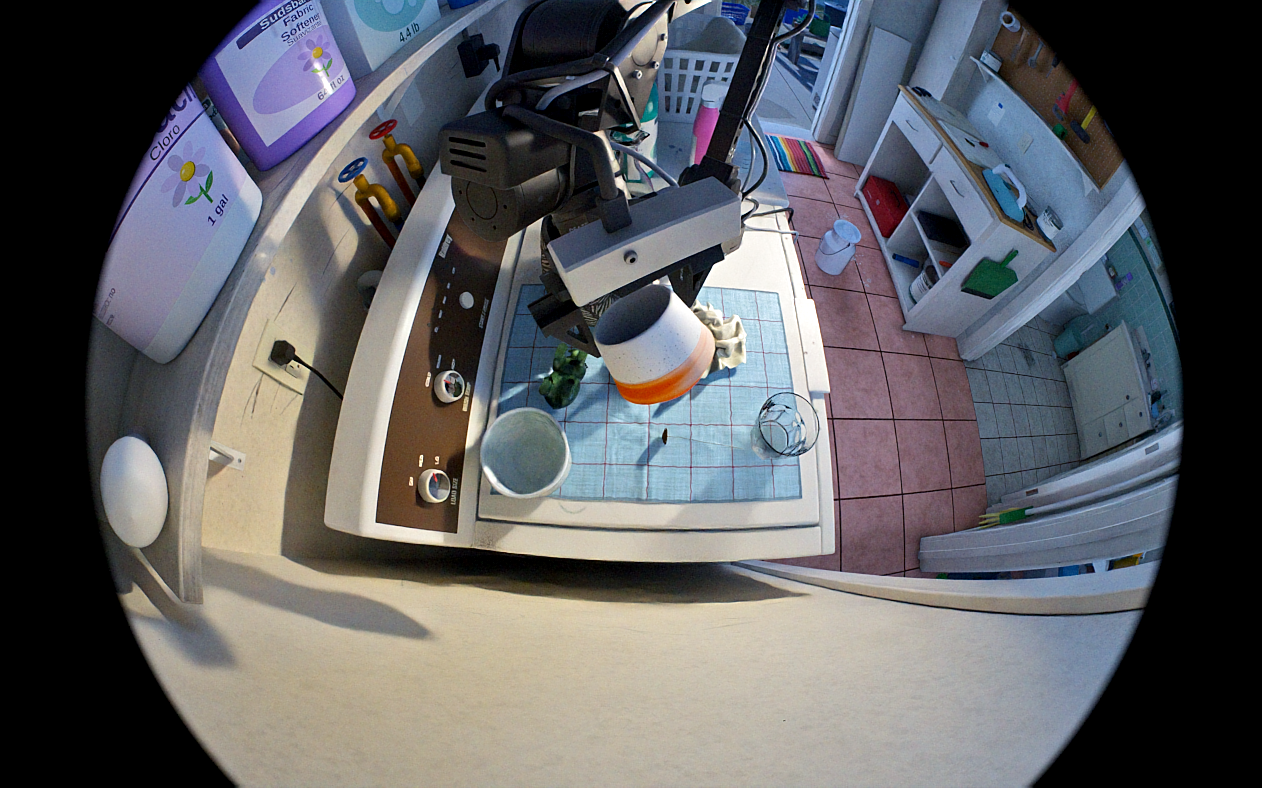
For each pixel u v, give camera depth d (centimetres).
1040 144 66.8
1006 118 81.1
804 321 62.6
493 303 62.1
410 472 44.2
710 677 21.8
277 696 7.9
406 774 7.3
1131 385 83.5
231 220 12.0
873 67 140.3
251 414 33.6
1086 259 64.2
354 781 5.6
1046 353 164.0
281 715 6.8
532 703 16.6
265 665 9.8
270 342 36.2
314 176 17.4
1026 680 7.9
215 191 9.7
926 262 163.7
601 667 24.0
